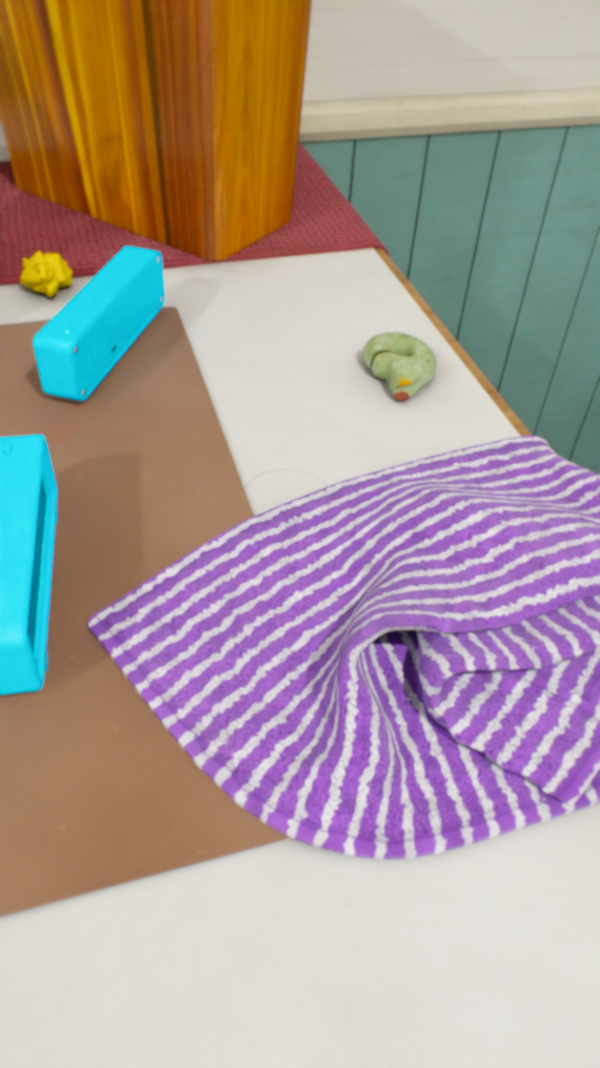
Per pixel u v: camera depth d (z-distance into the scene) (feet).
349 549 1.595
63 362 1.824
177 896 1.140
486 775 1.281
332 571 1.570
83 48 2.252
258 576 1.548
